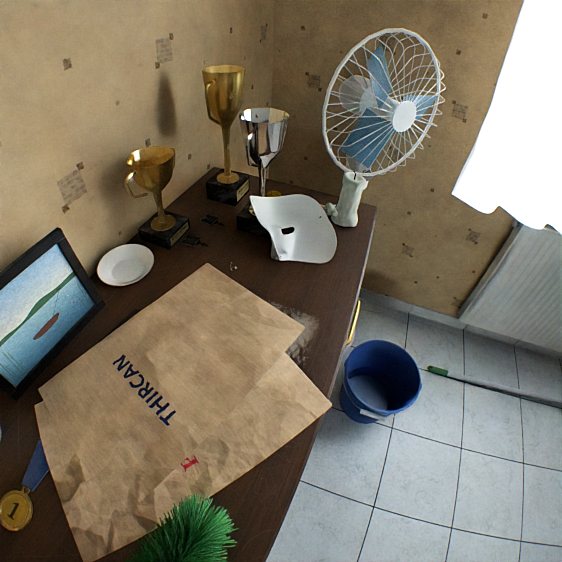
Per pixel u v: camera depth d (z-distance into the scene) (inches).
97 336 17.53
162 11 20.01
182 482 11.57
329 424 42.54
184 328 18.03
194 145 30.29
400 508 31.88
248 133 19.58
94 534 9.40
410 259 51.17
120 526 9.82
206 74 21.14
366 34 33.82
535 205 30.32
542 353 47.29
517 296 40.89
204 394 14.94
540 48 20.63
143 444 12.77
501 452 35.13
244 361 16.43
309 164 49.48
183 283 20.91
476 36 27.70
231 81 21.24
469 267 46.26
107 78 18.06
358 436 40.73
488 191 32.32
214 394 14.95
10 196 14.46
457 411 41.78
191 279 21.20
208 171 33.35
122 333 17.59
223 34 28.32
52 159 16.36
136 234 25.11
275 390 15.14
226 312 19.03
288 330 17.98
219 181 27.81
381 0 30.39
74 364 15.76
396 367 42.95
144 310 18.98
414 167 41.60
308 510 33.06
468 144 35.81
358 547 28.64
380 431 40.99
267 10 35.01
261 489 11.43
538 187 29.21
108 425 13.27
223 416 14.03
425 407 43.13
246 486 11.54
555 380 42.46
